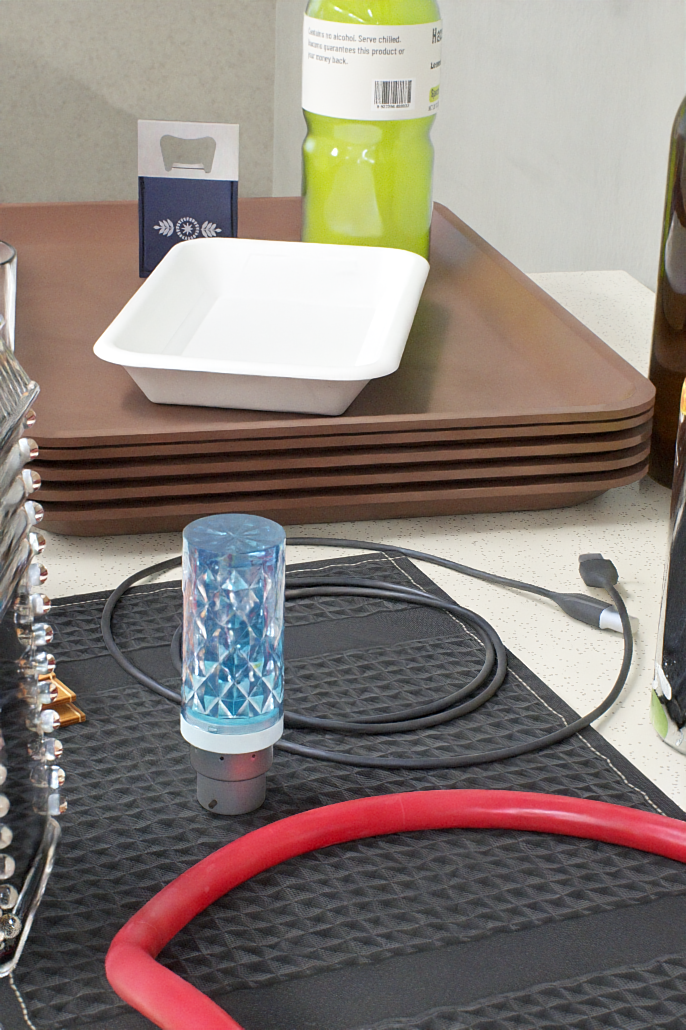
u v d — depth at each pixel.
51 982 0.549
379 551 0.842
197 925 0.577
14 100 2.347
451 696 0.708
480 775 0.663
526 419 0.846
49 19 2.321
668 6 1.225
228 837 0.622
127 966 0.487
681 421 0.654
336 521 0.864
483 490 0.854
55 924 0.575
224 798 0.629
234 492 0.837
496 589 0.809
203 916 0.581
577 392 0.926
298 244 1.056
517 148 1.525
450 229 1.152
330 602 0.787
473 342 1.003
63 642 0.746
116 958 0.499
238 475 0.834
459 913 0.587
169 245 1.086
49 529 0.835
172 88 2.384
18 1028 0.530
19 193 2.390
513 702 0.712
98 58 2.351
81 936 0.570
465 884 0.601
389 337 0.905
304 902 0.590
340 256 1.052
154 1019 0.466
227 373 0.875
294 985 0.551
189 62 2.377
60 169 2.390
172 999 0.460
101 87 2.364
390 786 0.654
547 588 0.812
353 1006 0.543
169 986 0.465
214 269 1.055
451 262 1.127
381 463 0.847
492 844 0.623
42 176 2.388
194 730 0.618
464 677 0.729
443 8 1.696
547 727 0.696
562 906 0.592
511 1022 0.539
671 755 0.685
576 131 1.397
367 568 0.819
